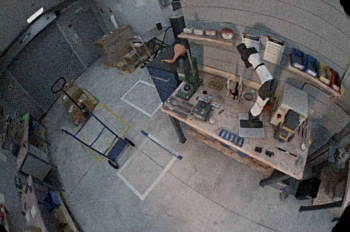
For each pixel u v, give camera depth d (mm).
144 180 1704
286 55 683
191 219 1255
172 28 3212
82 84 3929
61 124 2998
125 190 1660
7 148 1344
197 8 888
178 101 1246
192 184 1531
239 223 1056
